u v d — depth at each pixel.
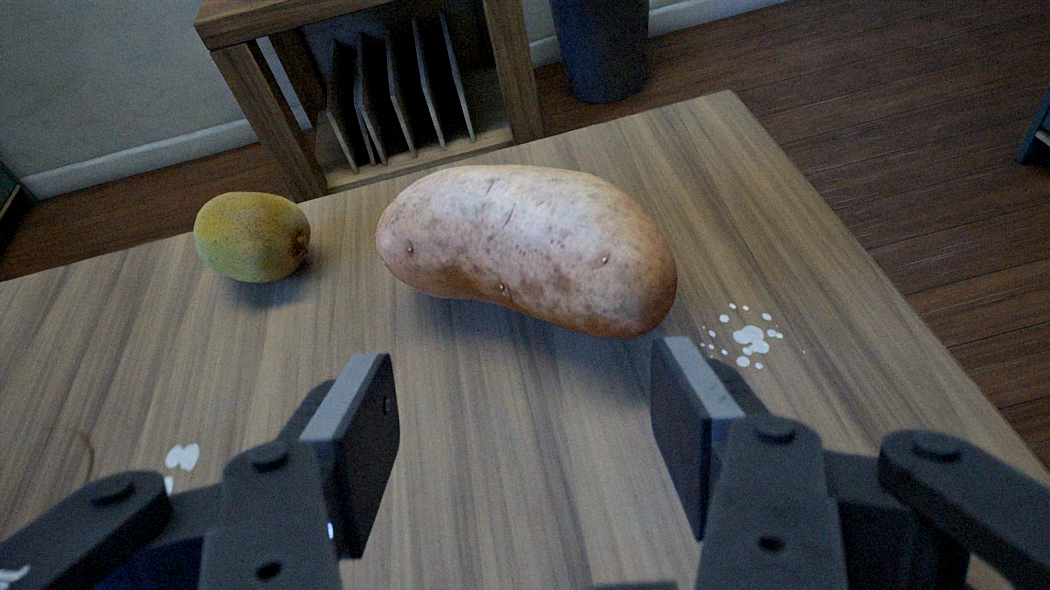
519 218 0.237
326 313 0.307
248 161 2.090
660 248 0.228
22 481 0.273
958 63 1.754
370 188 0.369
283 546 0.062
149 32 1.871
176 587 0.081
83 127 2.036
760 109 1.778
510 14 1.371
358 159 1.707
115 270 0.361
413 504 0.233
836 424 0.224
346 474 0.096
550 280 0.231
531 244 0.233
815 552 0.057
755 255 0.283
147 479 0.084
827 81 1.808
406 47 1.866
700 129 0.350
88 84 1.944
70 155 2.094
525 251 0.235
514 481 0.232
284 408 0.273
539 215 0.233
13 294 0.364
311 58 1.838
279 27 1.304
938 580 0.080
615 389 0.250
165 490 0.083
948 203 1.426
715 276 0.279
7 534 0.256
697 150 0.338
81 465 0.273
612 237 0.223
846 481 0.084
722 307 0.267
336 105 1.612
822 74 1.835
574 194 0.234
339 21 1.779
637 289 0.220
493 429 0.248
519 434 0.244
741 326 0.259
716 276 0.279
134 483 0.084
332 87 1.620
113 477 0.083
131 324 0.328
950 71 1.738
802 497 0.065
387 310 0.301
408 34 1.840
